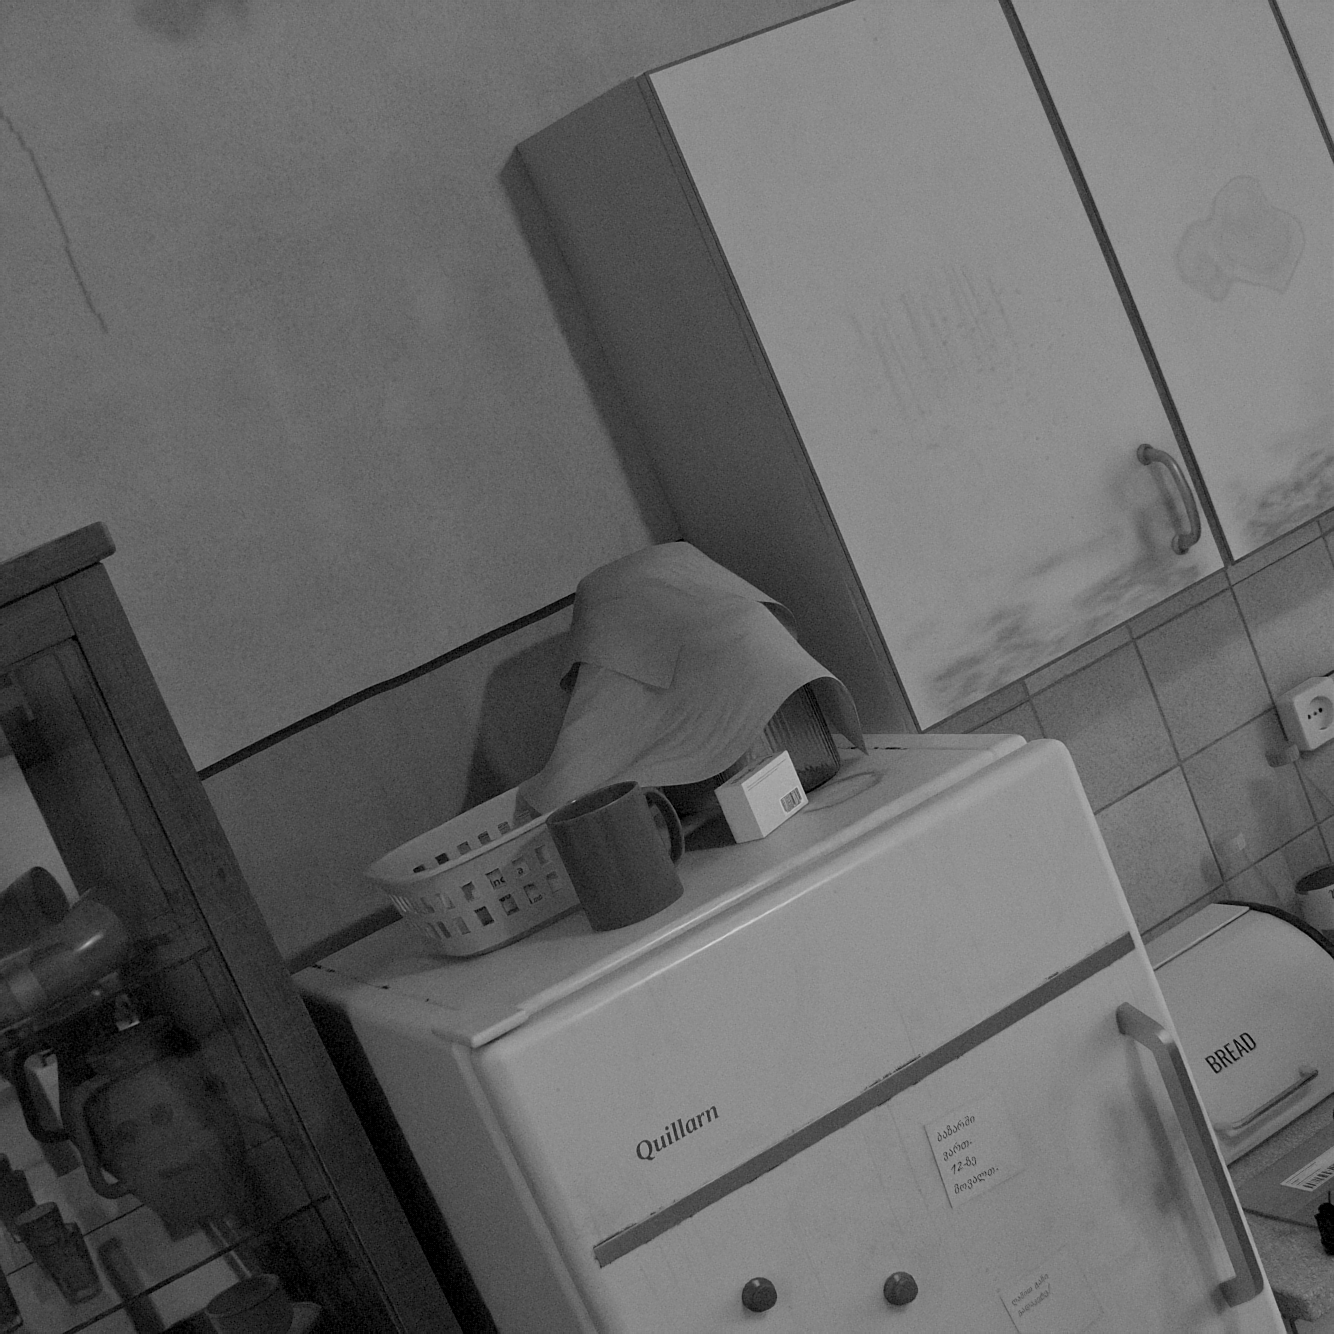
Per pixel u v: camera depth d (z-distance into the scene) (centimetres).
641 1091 185.7
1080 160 238.4
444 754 243.4
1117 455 239.2
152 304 232.2
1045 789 200.8
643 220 231.5
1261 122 247.9
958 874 197.3
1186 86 244.1
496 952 207.6
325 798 238.3
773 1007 190.3
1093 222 238.8
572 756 218.5
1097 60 239.7
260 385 236.5
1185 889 277.9
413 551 242.5
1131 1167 203.8
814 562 232.1
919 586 229.8
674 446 246.7
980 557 232.6
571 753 218.8
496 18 247.1
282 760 236.7
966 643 231.7
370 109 241.5
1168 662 277.5
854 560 227.0
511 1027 182.5
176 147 233.4
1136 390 240.4
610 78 252.1
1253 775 282.3
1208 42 245.5
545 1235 189.1
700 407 238.2
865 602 227.4
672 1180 186.6
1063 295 237.1
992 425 233.4
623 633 221.1
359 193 240.9
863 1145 193.3
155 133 232.5
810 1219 191.3
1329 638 287.3
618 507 251.5
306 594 238.0
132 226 231.5
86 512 229.3
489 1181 194.6
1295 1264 218.0
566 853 199.0
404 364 242.5
